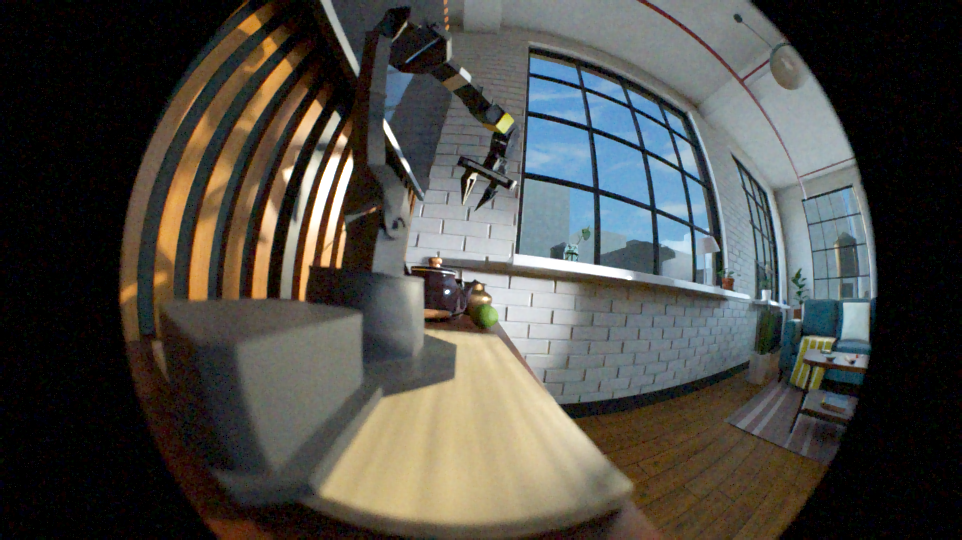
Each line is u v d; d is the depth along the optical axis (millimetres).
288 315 68
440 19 338
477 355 245
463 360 220
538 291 1013
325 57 148
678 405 948
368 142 156
